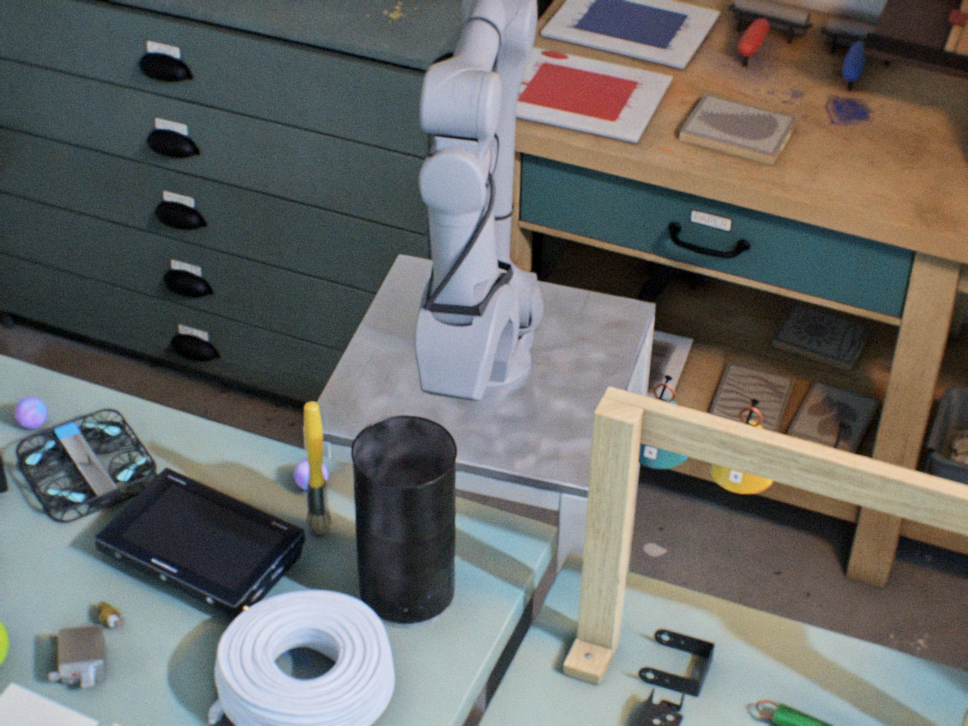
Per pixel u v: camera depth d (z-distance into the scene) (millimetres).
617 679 1802
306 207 2961
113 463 1962
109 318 3327
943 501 1555
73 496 1891
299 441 3269
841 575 3039
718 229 2697
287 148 2899
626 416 1616
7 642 1715
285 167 2925
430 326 1799
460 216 1735
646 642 1841
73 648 1717
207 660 1750
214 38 2816
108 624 1775
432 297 1783
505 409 2102
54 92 3026
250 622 1714
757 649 1835
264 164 2939
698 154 2658
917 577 3037
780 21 2900
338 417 2085
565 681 1799
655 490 3192
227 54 2826
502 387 2126
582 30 2913
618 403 1629
